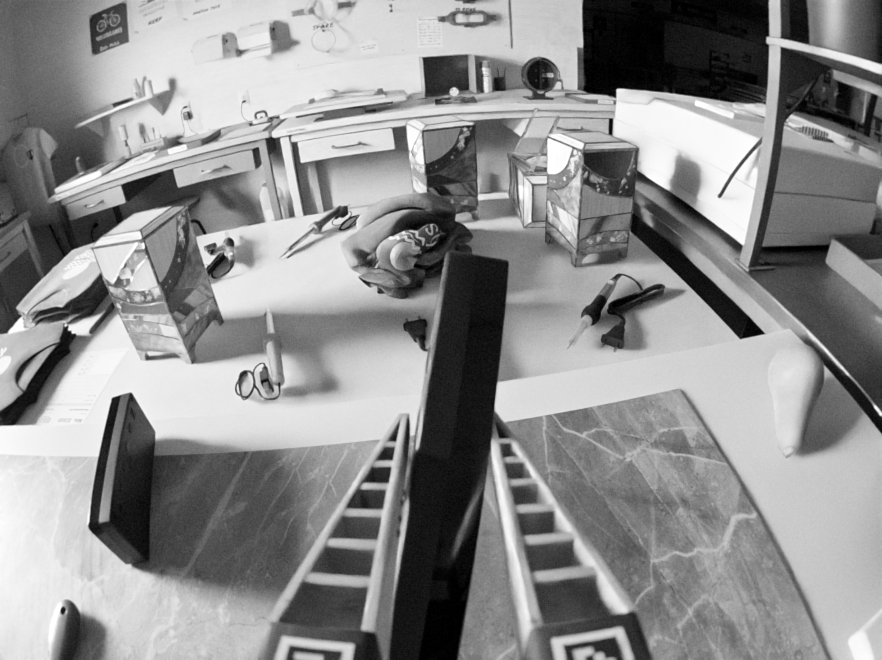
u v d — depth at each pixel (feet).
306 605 0.282
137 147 8.008
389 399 1.433
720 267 2.144
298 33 7.308
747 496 0.976
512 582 0.314
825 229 2.024
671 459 1.121
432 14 7.429
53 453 1.237
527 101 6.750
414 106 6.775
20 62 5.833
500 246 2.855
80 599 0.788
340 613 0.292
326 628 0.238
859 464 0.936
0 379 1.854
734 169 1.901
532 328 2.124
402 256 2.347
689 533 0.924
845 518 0.812
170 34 6.749
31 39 5.614
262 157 6.722
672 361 1.463
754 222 1.832
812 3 1.027
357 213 3.533
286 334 2.230
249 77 7.693
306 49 7.534
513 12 7.544
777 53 1.311
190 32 6.839
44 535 0.934
